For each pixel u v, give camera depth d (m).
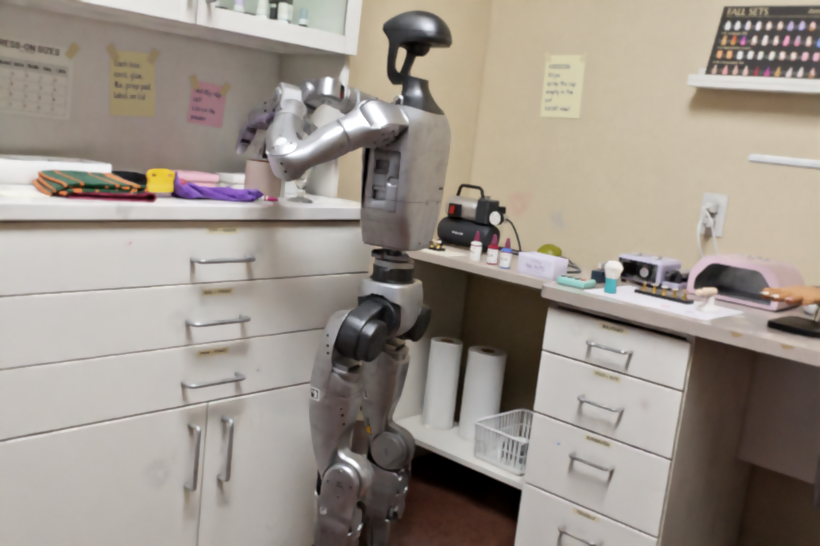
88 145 1.841
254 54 2.117
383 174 1.695
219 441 1.757
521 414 2.782
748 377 2.103
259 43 1.951
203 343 1.687
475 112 2.834
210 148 2.074
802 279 2.111
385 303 1.757
